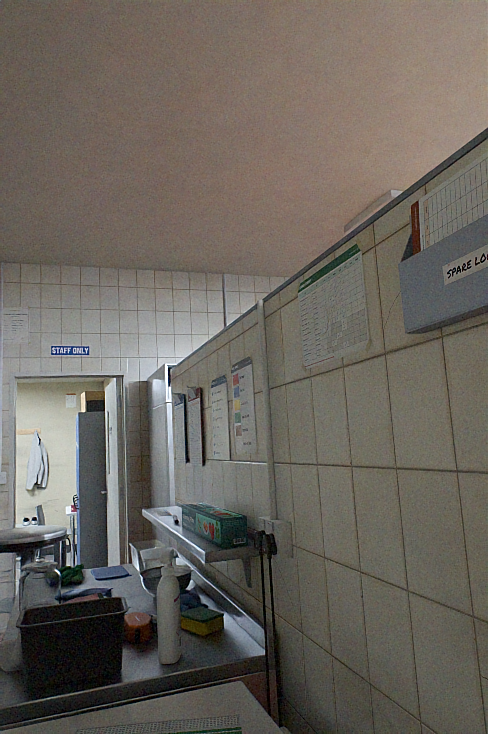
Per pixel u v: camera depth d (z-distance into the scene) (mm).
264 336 1485
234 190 3274
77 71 2173
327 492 1174
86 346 4374
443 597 820
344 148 2869
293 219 3756
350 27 2022
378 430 985
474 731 760
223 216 3640
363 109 2535
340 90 2387
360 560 1046
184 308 4700
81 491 5238
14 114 2424
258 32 2021
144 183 3124
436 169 827
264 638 1431
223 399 1911
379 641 985
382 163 3050
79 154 2780
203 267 4663
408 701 904
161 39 2028
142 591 2085
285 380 1390
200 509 1784
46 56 2081
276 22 1978
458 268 735
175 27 1974
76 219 3555
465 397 773
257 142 2763
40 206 3339
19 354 4203
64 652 1292
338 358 1125
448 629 810
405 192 901
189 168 2984
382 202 3465
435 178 833
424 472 861
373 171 3137
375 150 2907
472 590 762
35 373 4216
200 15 1925
